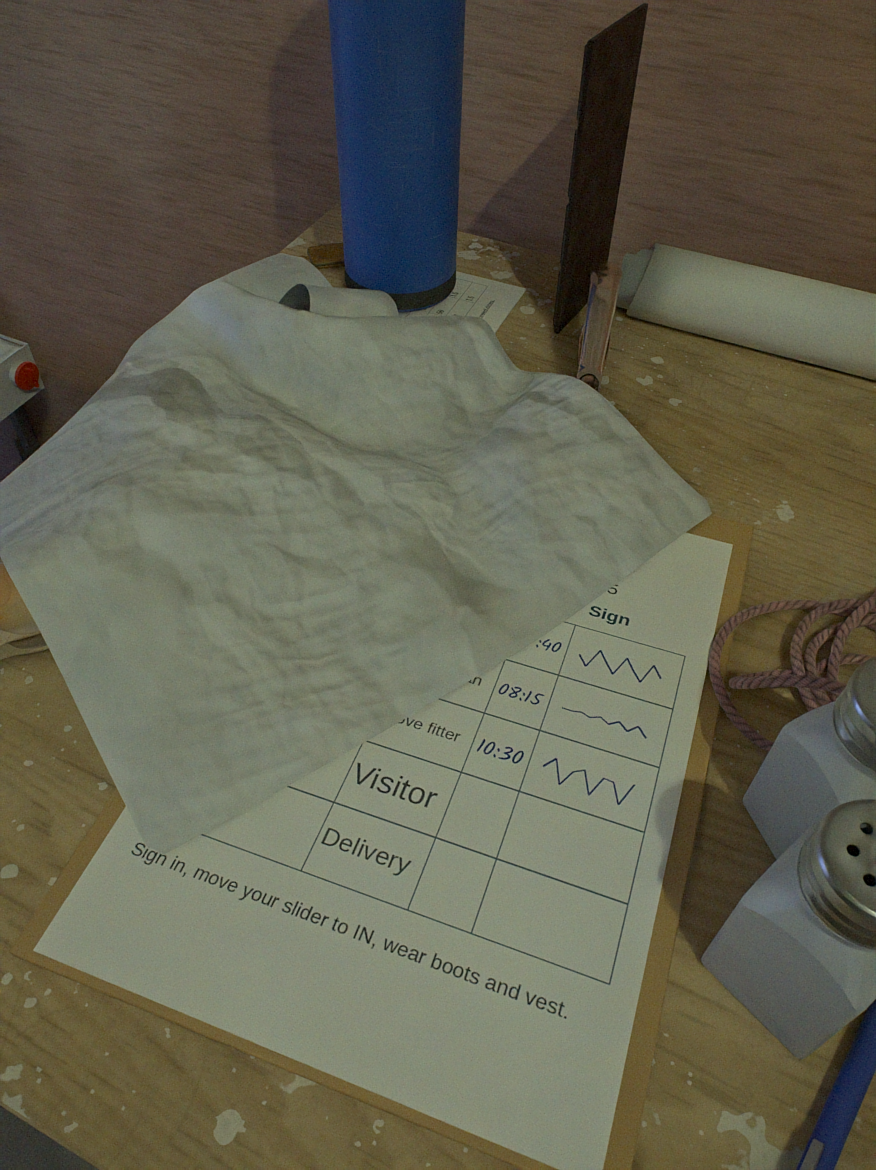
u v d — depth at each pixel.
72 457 0.464
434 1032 0.313
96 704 0.381
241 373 0.527
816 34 0.536
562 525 0.453
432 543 0.449
